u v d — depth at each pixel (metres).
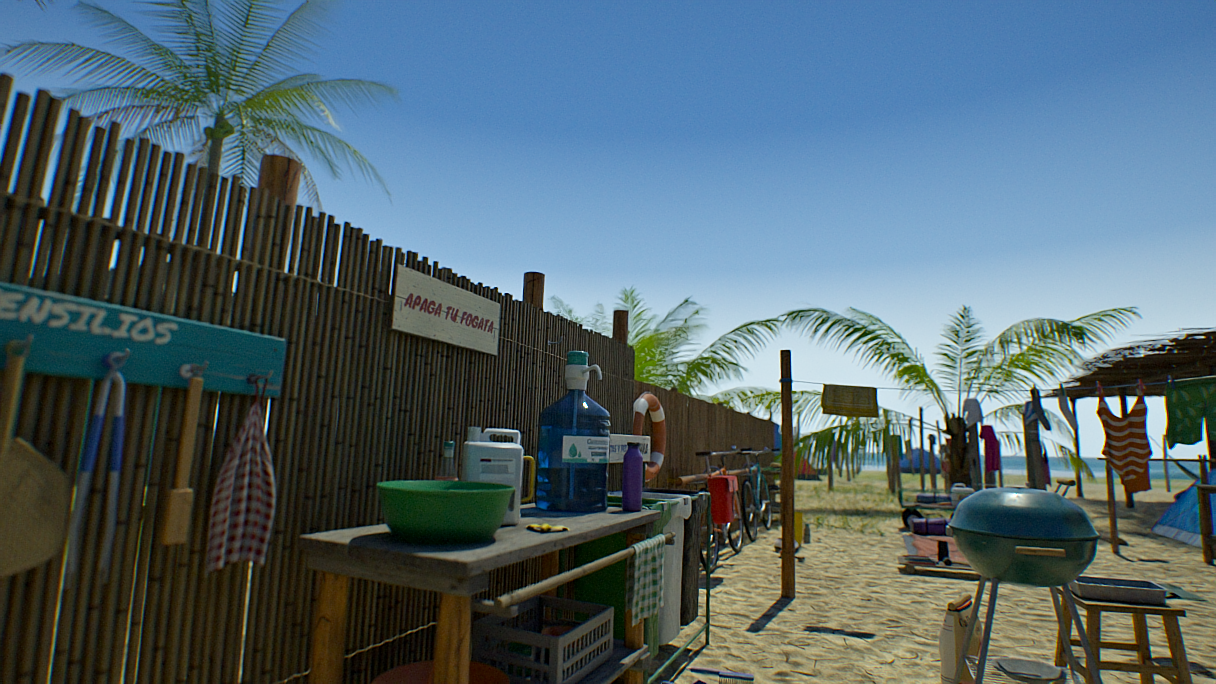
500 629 1.774
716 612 3.728
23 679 0.950
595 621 1.913
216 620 1.273
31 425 0.985
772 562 5.432
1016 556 1.998
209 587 1.262
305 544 1.385
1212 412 3.371
